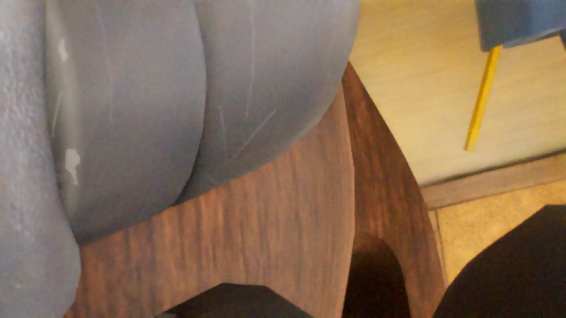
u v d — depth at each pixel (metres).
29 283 0.103
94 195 0.106
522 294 0.127
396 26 1.282
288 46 0.113
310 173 0.184
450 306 0.132
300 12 0.113
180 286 0.164
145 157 0.107
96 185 0.106
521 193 1.247
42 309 0.104
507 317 0.126
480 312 0.129
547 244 0.129
